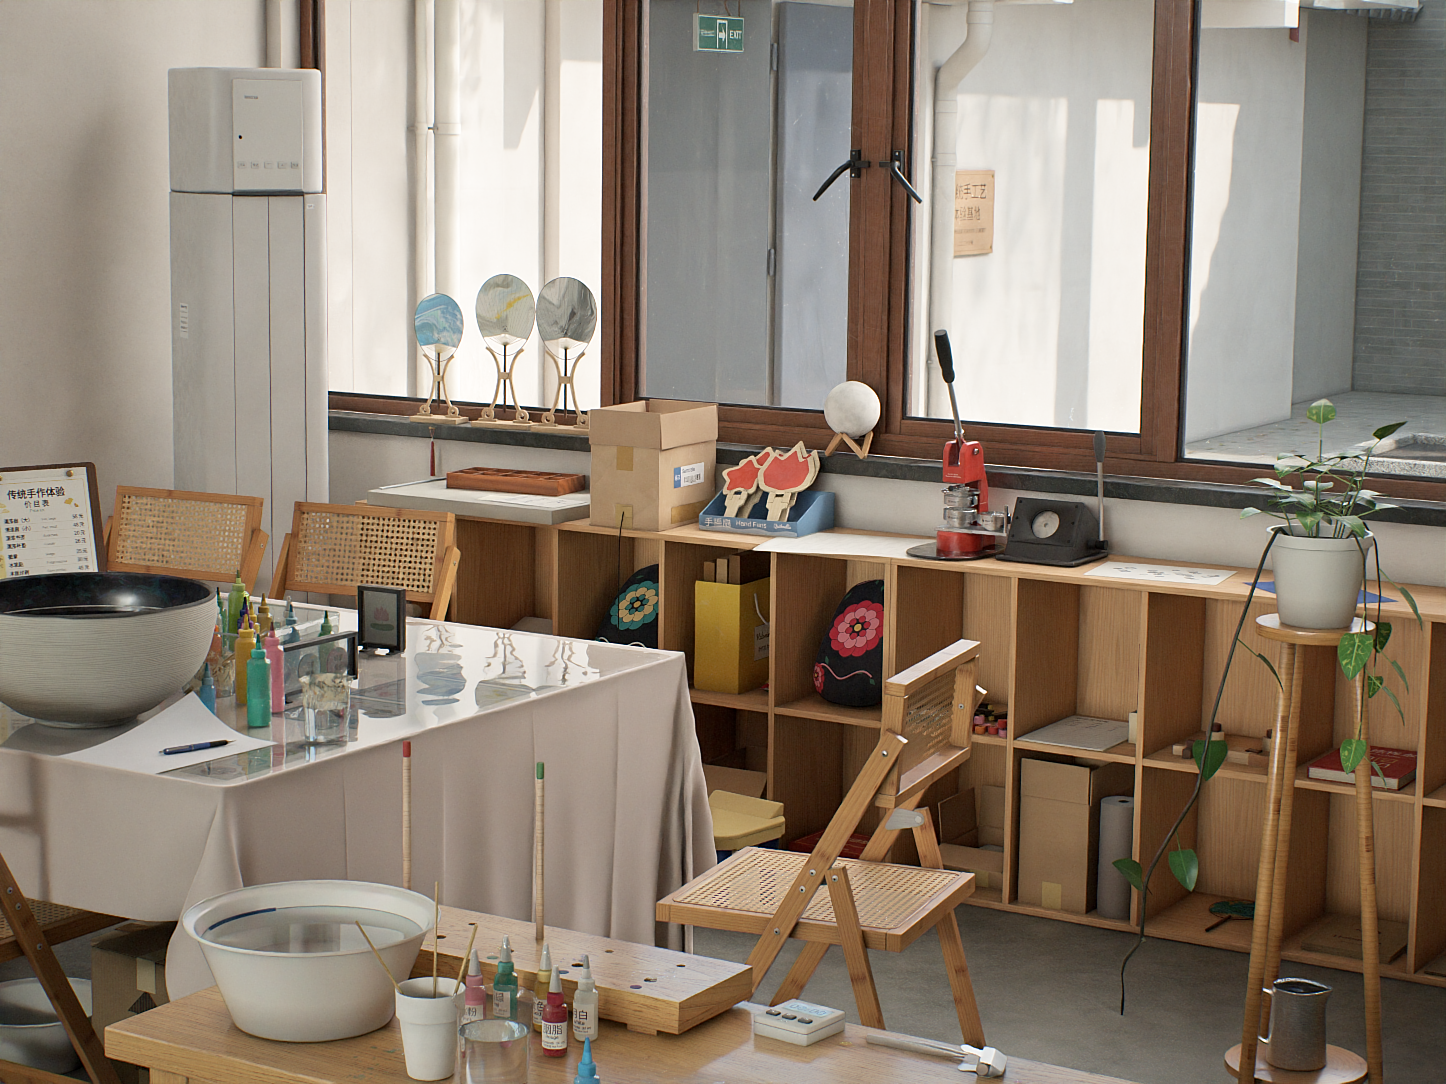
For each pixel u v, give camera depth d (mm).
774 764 6567
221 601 5320
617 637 6861
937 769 4680
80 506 5556
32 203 6882
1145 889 4313
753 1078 2941
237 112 6963
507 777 4866
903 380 6778
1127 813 6125
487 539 7095
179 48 7282
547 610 7287
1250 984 4484
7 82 6776
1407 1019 5548
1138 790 6068
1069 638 6436
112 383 7178
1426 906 5824
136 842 4335
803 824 6716
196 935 3043
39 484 5510
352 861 4506
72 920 4526
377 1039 3051
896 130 6693
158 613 4521
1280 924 4659
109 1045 3082
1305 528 4349
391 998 3074
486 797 4815
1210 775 4471
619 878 5212
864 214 6751
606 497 6737
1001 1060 2977
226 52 7439
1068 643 6433
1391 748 6056
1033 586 6238
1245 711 6284
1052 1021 5508
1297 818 6021
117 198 7135
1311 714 6040
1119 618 6422
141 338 7255
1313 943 5937
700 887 4771
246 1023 3050
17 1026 5038
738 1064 2985
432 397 7443
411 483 7207
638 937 5275
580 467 7189
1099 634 6453
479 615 7094
